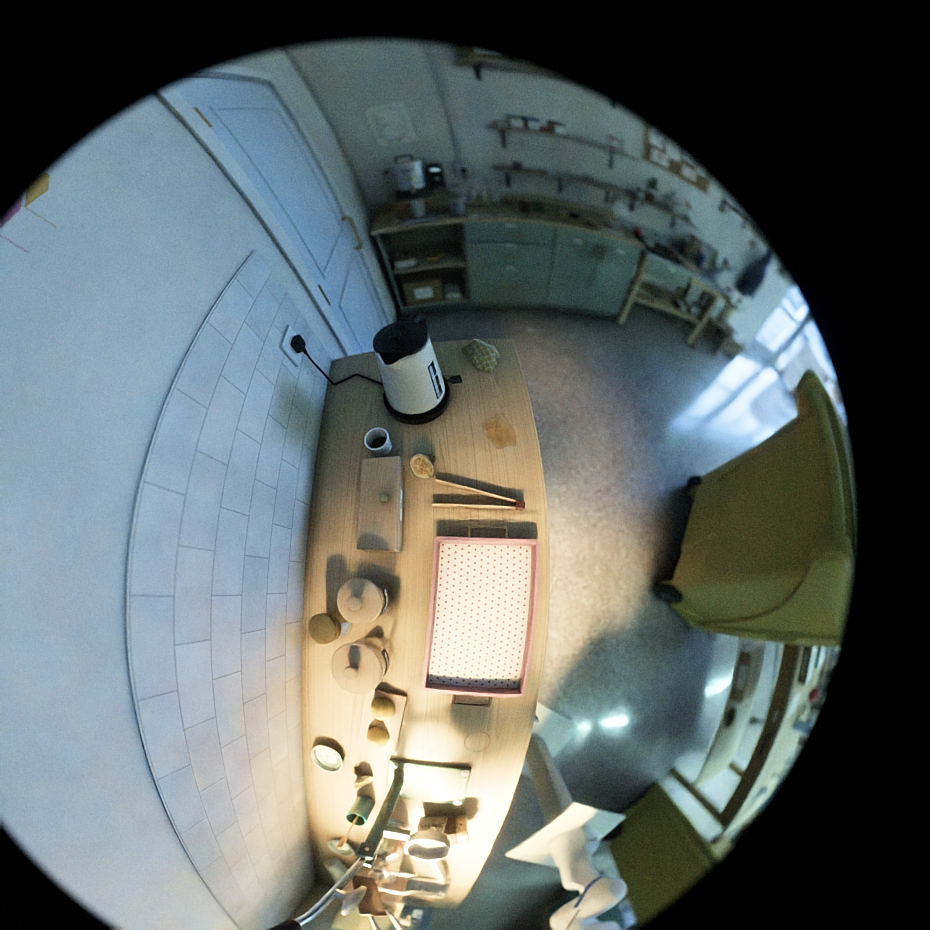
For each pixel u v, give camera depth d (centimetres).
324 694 59.5
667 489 106.0
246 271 37.1
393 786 44.5
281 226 41.5
